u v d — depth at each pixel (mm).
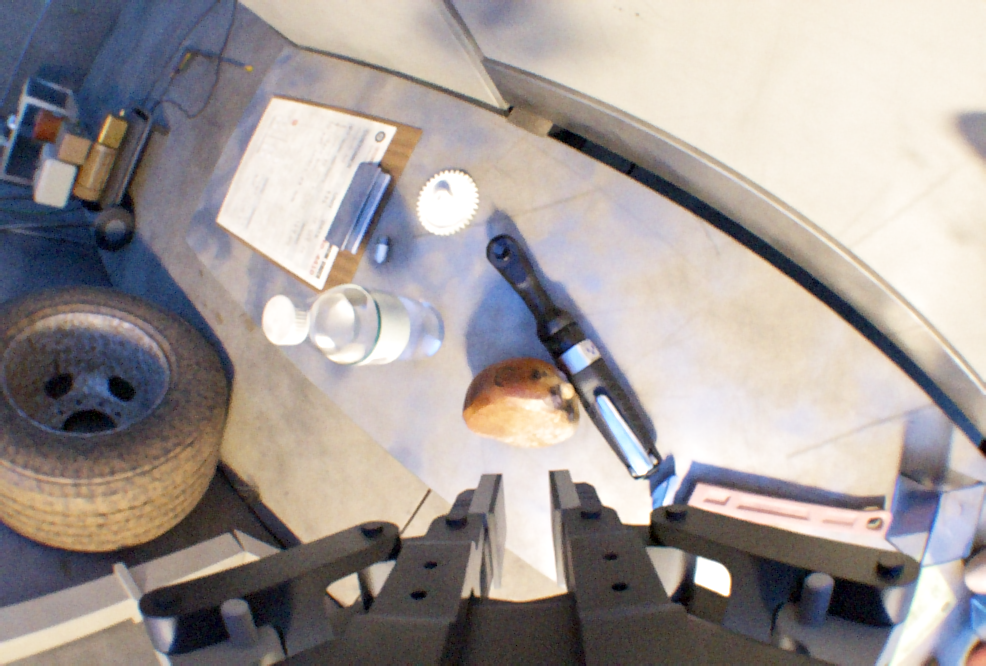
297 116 521
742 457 342
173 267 1480
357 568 74
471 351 429
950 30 56
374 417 463
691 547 69
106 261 1791
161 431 854
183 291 1441
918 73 85
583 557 59
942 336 215
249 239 538
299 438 1198
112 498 641
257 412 1263
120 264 1704
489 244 393
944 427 262
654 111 274
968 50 55
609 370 363
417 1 279
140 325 1132
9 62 1654
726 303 353
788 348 332
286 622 58
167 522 838
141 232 1623
